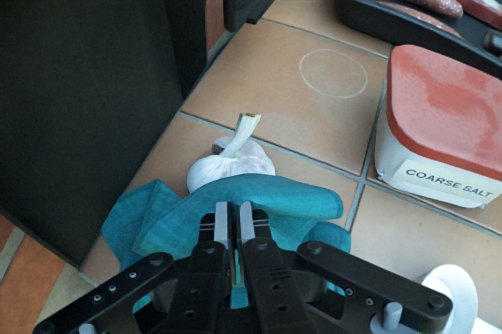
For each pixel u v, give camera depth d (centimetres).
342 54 33.2
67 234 15.7
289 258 12.3
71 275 22.6
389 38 33.5
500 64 26.6
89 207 17.1
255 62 32.2
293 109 29.4
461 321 19.2
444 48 30.5
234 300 20.1
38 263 18.0
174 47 19.3
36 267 17.9
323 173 26.3
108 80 15.0
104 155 16.9
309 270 11.3
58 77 11.8
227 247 13.1
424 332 8.1
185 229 17.4
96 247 23.1
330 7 37.7
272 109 29.3
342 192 25.5
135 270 11.2
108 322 9.3
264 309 8.5
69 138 13.8
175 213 18.3
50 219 14.1
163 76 19.7
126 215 24.1
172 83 21.1
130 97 17.3
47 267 19.1
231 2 22.0
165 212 18.5
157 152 27.1
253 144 23.6
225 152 21.7
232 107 29.4
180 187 25.6
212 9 28.3
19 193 11.6
